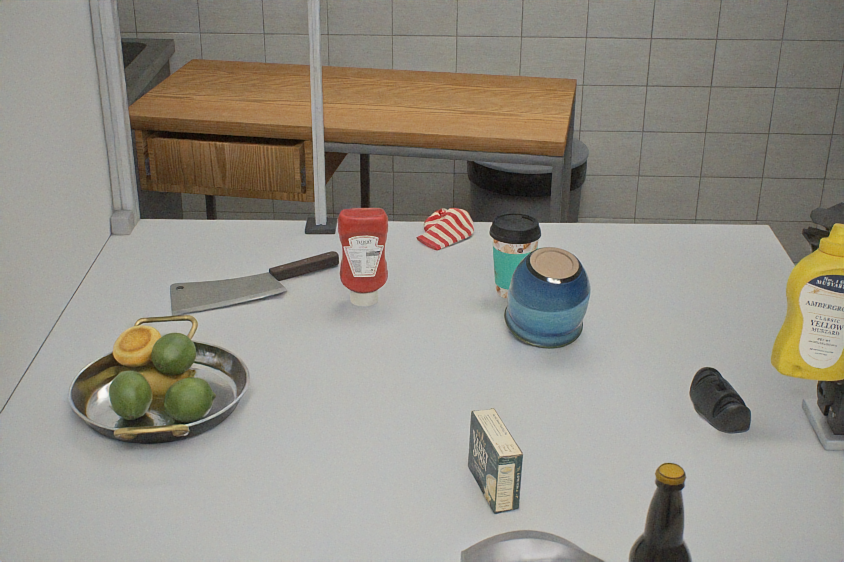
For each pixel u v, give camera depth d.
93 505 1.495
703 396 1.697
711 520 1.472
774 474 1.562
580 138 3.788
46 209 1.887
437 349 1.865
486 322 1.948
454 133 2.606
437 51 3.679
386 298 2.027
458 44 3.667
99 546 1.422
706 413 1.679
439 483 1.541
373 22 3.645
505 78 2.999
